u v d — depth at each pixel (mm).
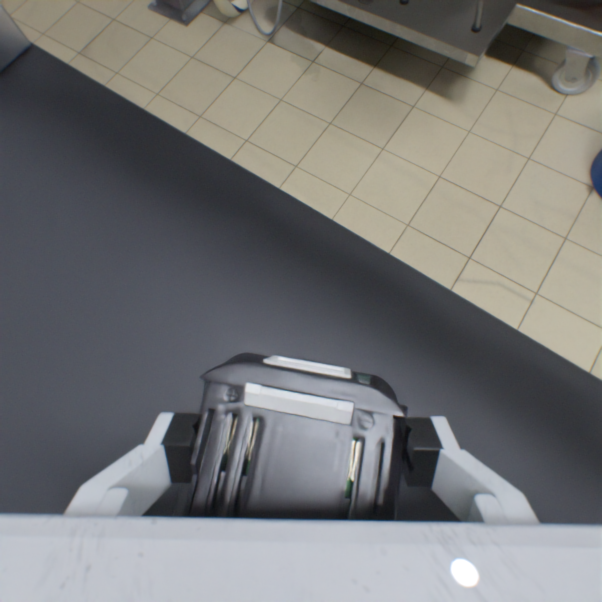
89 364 204
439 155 1099
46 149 251
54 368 205
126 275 219
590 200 1028
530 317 942
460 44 961
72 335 210
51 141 252
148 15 1350
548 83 1153
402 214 1049
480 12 936
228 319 207
